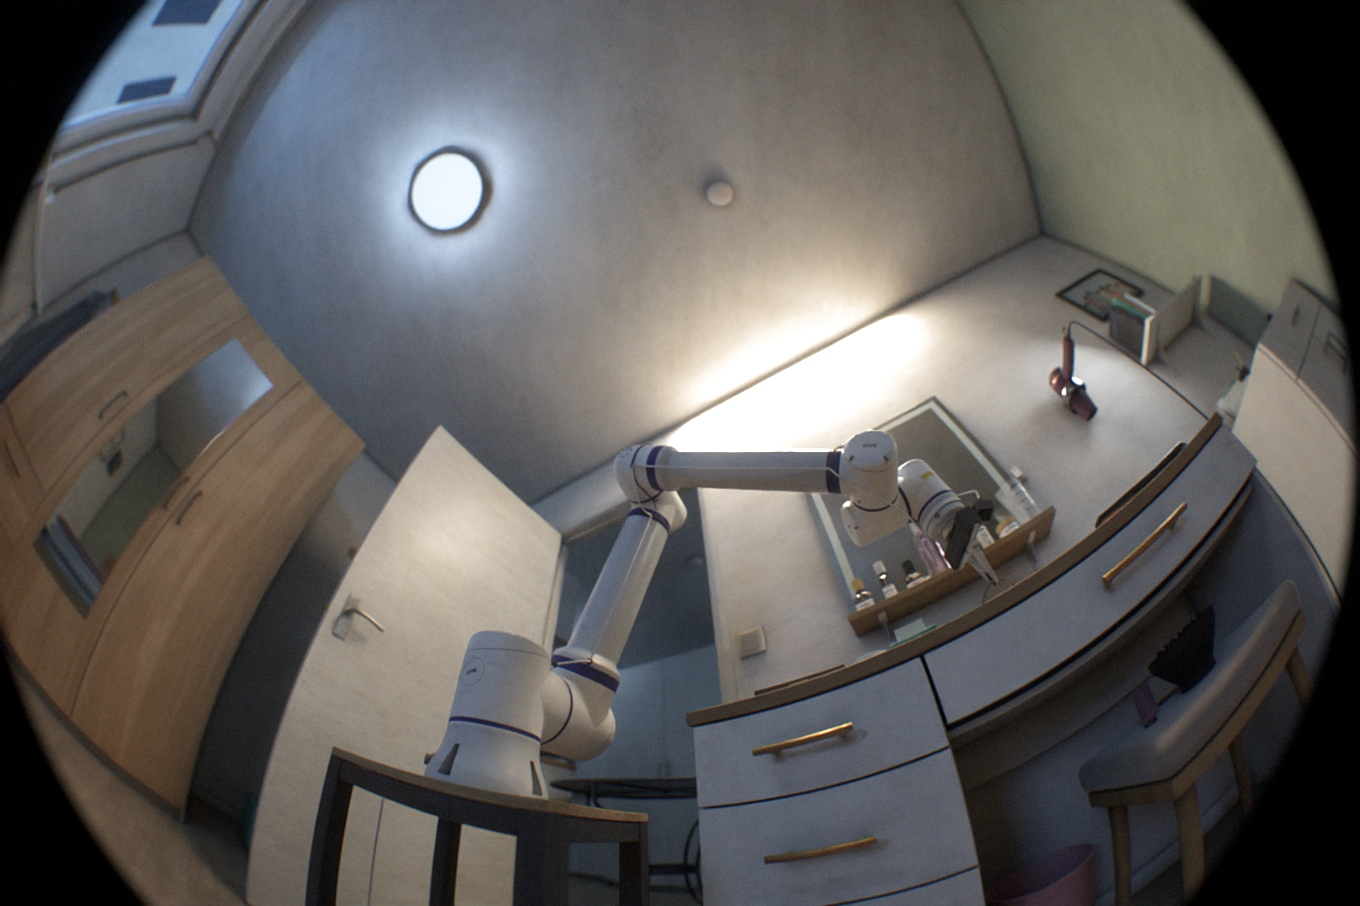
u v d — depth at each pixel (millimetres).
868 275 1670
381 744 764
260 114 803
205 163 781
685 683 3032
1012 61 713
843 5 840
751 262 1656
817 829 330
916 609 843
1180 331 563
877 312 1785
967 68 913
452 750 429
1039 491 803
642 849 418
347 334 1732
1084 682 428
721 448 1809
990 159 1204
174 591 579
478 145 1262
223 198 1021
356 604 945
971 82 959
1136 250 751
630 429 2195
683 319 1823
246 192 1067
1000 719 376
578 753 642
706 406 2117
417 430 2147
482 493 1708
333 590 1644
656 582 3072
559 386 2020
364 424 2099
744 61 1084
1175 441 503
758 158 1363
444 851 419
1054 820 282
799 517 1297
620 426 2181
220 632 700
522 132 1253
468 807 301
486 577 1501
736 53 1062
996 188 1295
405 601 1119
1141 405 645
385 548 1144
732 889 307
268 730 904
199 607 658
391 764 748
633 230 1561
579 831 321
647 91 1179
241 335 1129
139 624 386
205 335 928
